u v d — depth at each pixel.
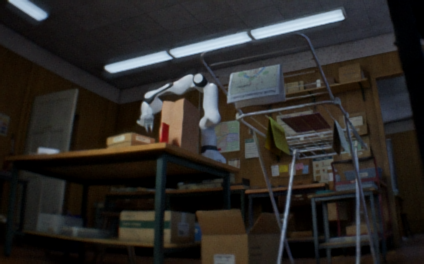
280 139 1.771
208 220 1.950
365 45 5.291
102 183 2.956
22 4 3.923
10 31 4.474
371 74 5.067
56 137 4.224
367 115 4.844
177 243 2.079
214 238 1.927
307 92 5.021
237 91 1.427
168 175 2.764
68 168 2.542
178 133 2.268
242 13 4.607
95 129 5.694
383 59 5.119
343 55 5.337
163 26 4.750
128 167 2.460
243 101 1.476
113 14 4.426
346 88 4.983
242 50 5.459
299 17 4.735
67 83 5.345
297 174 4.777
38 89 4.783
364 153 4.539
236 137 5.315
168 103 2.385
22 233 2.238
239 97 1.406
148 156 2.026
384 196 4.313
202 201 5.042
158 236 1.777
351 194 2.399
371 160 4.564
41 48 4.968
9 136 4.131
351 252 3.998
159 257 1.723
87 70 5.761
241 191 4.252
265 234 2.039
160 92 2.784
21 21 4.373
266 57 5.702
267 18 4.742
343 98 5.061
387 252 3.320
